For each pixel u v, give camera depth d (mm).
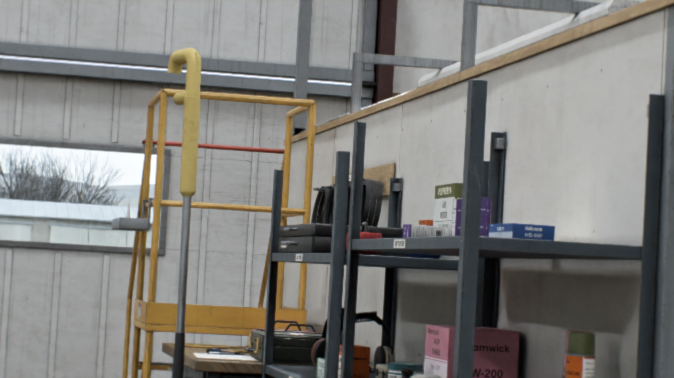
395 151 6193
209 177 10722
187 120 5994
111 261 10578
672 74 3674
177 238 10670
